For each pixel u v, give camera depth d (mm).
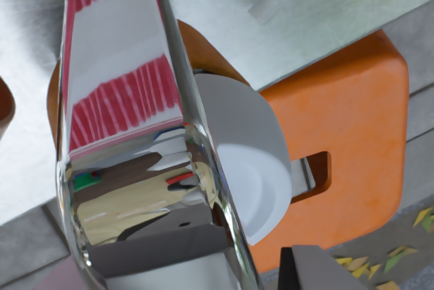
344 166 825
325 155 1050
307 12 412
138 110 113
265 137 280
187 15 387
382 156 836
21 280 1204
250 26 404
